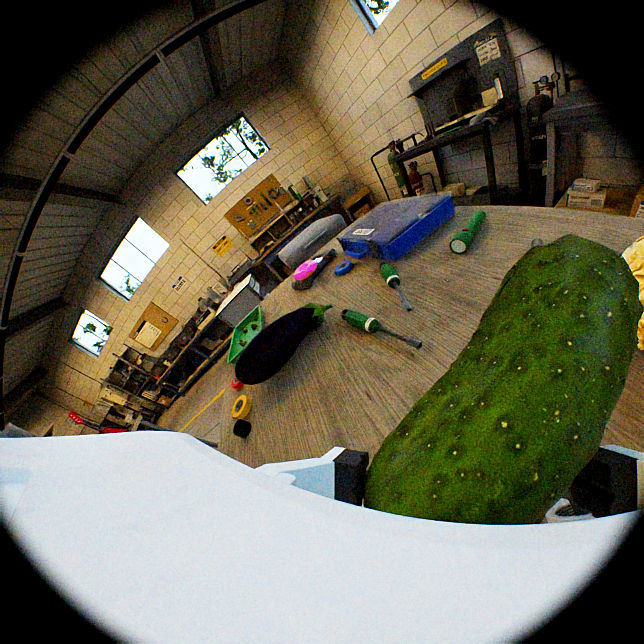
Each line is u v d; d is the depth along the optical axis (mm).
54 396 2660
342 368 315
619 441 56
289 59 1429
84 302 2292
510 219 264
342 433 237
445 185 1667
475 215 298
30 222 686
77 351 2577
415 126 1375
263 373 371
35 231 958
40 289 1483
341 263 571
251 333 720
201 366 3308
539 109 457
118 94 577
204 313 2836
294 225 2727
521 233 231
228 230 2794
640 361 63
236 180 2422
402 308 315
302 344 442
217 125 1871
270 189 2641
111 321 2679
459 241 285
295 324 387
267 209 2822
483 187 1183
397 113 1378
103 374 3054
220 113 1783
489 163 806
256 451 306
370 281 434
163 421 3458
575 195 561
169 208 2261
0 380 954
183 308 3169
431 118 1171
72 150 633
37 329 1772
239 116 1940
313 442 253
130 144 1326
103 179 1393
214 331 3654
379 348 292
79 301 2239
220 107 1732
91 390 3075
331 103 1807
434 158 1489
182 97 1278
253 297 1363
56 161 596
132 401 3382
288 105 1996
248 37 952
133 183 1845
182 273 2855
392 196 2591
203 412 2344
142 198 2013
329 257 682
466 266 276
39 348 2007
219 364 3174
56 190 883
